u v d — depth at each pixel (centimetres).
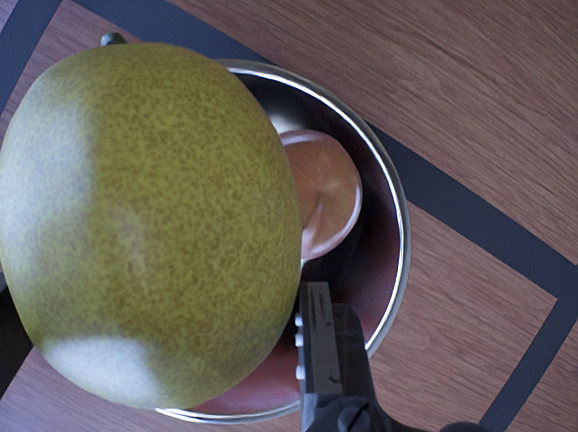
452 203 38.5
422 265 39.0
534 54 37.5
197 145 7.8
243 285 8.4
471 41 36.8
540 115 38.3
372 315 29.3
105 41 9.9
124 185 7.1
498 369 41.3
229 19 34.7
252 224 8.3
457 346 40.4
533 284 40.5
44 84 8.0
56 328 7.7
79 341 7.7
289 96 27.3
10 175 7.4
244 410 28.5
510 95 37.8
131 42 34.1
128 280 7.2
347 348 9.0
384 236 29.3
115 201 7.0
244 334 8.7
